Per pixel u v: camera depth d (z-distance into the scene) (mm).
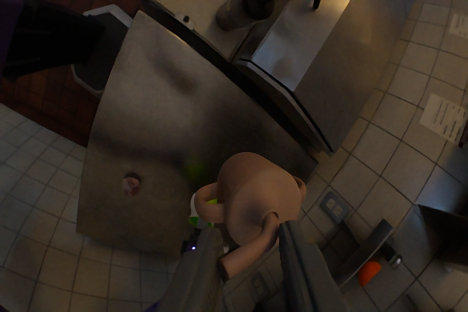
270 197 121
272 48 306
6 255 257
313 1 266
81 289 431
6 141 474
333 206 582
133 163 443
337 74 327
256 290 709
